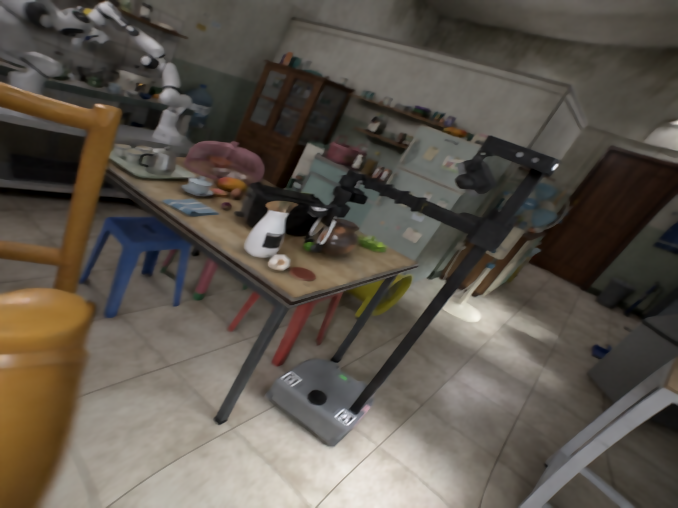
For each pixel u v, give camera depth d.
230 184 1.727
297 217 1.467
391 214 2.950
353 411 1.474
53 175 2.450
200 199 1.547
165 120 2.696
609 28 4.342
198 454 1.251
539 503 1.413
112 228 1.679
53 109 1.150
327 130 3.823
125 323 1.709
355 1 4.497
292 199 1.441
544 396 2.304
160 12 3.184
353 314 2.473
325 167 3.416
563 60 4.976
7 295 0.330
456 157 2.639
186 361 1.626
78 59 3.003
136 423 1.279
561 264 5.333
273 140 3.731
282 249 1.357
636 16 4.035
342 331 2.247
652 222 4.649
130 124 3.457
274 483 1.245
